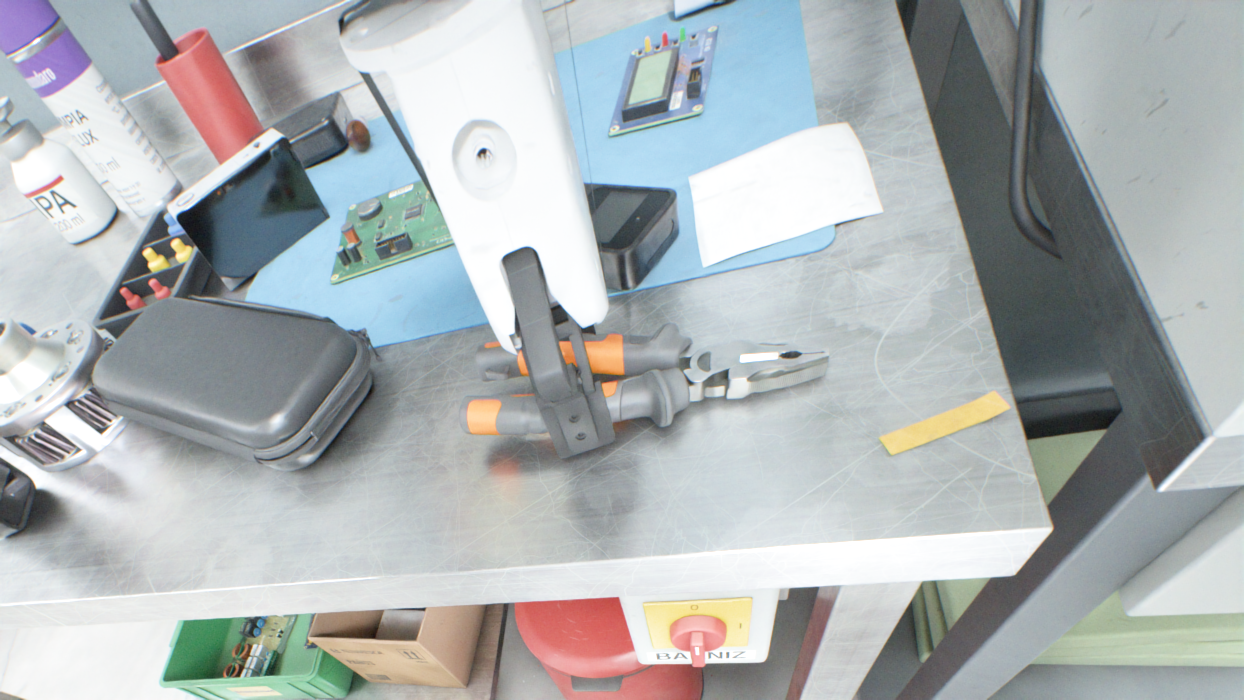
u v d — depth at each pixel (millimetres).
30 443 436
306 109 564
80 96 562
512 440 329
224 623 1299
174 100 659
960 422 250
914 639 776
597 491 295
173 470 419
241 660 1242
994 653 397
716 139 388
